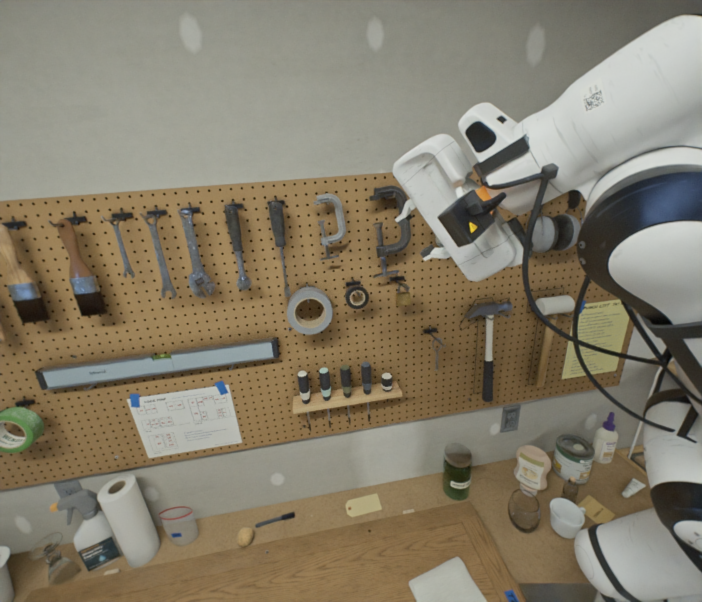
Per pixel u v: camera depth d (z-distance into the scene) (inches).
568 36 29.38
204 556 35.01
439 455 44.45
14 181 26.67
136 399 33.69
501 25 28.28
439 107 29.72
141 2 24.17
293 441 39.87
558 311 35.34
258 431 37.42
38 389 31.81
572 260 36.18
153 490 39.10
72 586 33.17
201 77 26.25
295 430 38.17
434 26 27.54
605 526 22.78
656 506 15.17
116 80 25.49
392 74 28.26
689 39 8.30
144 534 36.09
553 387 42.14
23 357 30.57
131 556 35.79
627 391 45.88
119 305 30.32
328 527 39.16
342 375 34.27
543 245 31.64
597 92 9.76
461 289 35.27
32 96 25.03
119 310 30.47
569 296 35.67
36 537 38.81
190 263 30.03
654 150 10.26
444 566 31.99
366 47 27.30
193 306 31.41
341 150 29.67
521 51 29.21
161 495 39.55
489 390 37.83
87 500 34.45
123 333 31.25
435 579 30.94
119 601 31.74
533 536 36.40
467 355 38.34
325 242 29.19
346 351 35.66
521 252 15.04
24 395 31.80
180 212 28.46
